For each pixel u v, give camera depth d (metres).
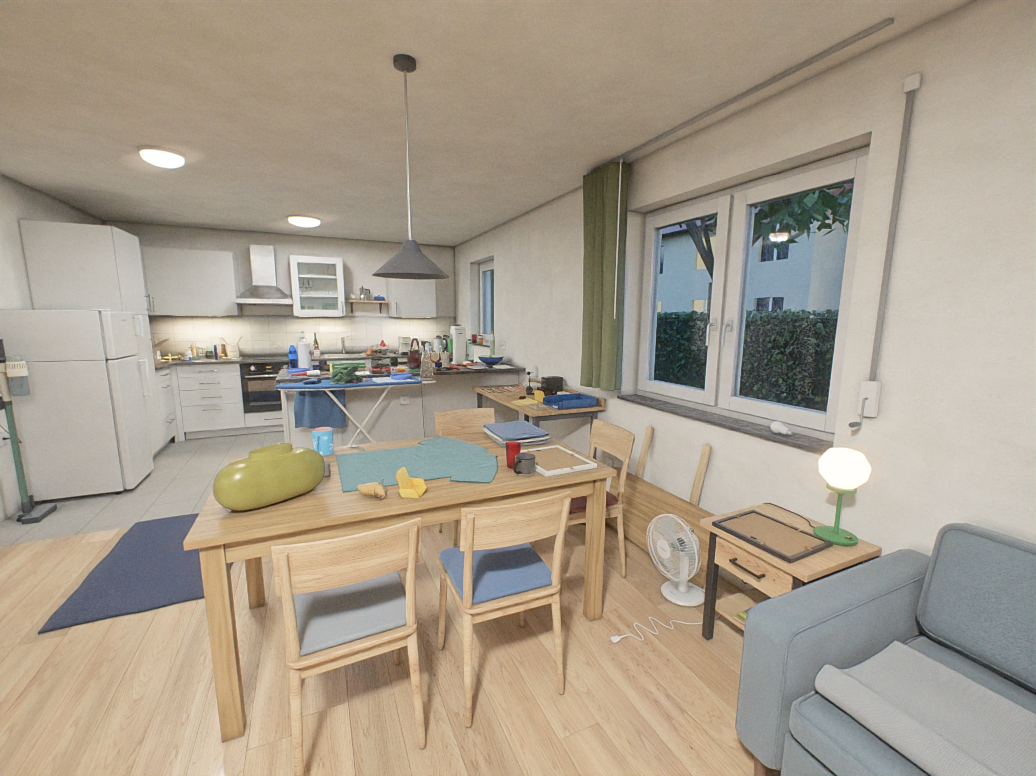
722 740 1.546
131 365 3.745
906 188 1.653
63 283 3.692
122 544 2.806
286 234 5.760
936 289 1.593
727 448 2.449
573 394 3.625
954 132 1.523
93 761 1.457
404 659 1.899
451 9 1.518
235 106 2.239
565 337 3.935
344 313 5.865
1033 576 1.221
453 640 2.013
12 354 3.205
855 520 1.882
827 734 1.122
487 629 2.085
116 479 3.564
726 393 2.590
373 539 1.294
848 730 1.120
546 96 2.112
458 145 2.726
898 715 1.057
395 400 4.377
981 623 1.299
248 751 1.494
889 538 1.773
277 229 5.459
